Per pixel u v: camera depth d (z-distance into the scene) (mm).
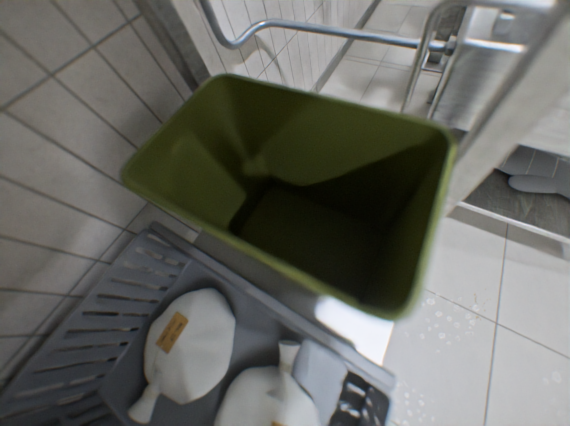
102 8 345
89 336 436
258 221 643
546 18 181
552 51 171
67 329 392
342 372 456
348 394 439
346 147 409
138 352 516
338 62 1220
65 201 384
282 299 540
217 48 543
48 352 378
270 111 430
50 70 319
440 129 293
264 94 401
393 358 593
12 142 311
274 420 392
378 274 441
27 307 387
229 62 589
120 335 499
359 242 581
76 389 446
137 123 443
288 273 227
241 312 532
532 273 649
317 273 556
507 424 512
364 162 418
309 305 527
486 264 674
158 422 452
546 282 635
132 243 442
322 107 362
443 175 260
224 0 518
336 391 443
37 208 356
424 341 603
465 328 606
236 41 557
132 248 446
